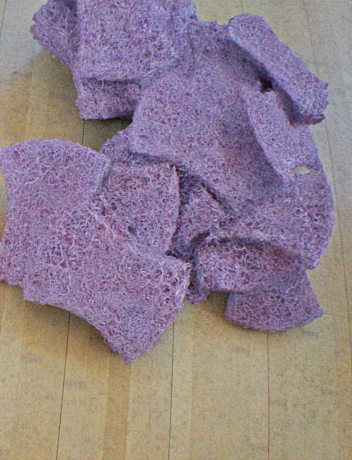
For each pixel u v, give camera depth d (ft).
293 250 1.777
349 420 1.812
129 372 1.770
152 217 1.789
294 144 1.863
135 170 1.806
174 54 1.962
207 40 2.015
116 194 1.807
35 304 1.805
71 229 1.700
